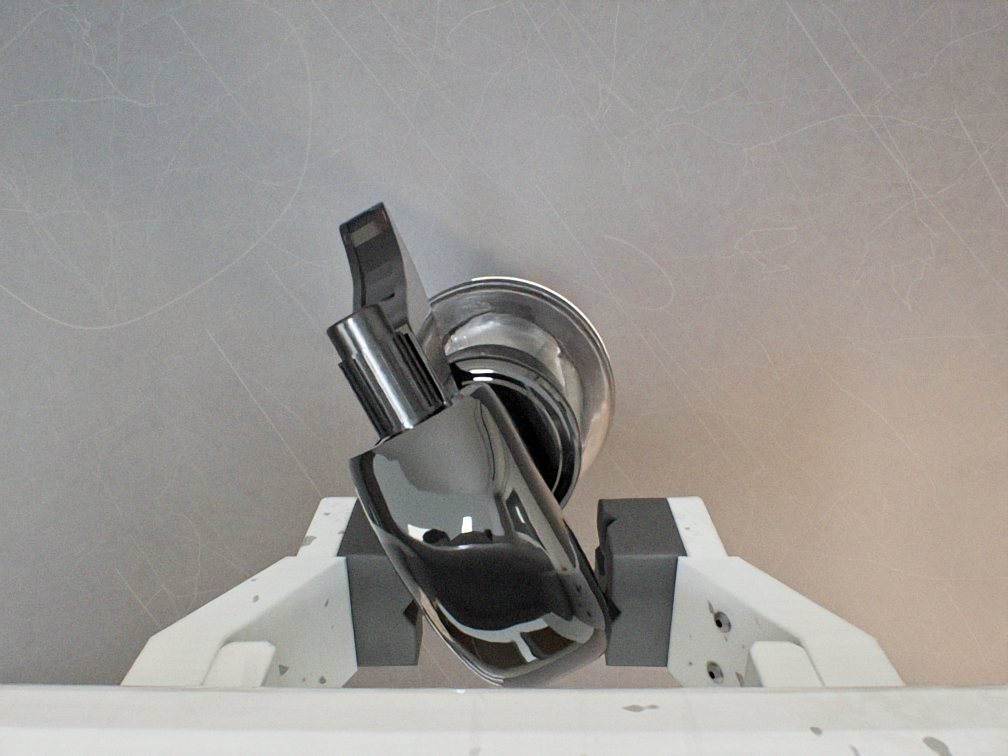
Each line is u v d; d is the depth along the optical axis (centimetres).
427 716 6.0
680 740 5.8
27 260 28.4
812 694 6.3
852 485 29.0
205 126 27.6
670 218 27.8
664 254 28.0
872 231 27.7
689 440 28.9
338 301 28.4
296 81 27.4
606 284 28.1
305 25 27.1
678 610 9.7
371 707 6.1
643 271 28.1
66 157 27.9
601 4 26.8
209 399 29.0
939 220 27.6
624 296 28.2
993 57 26.8
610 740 5.8
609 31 27.0
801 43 26.9
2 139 27.8
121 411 29.1
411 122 27.5
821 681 7.4
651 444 28.9
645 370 28.5
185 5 27.1
